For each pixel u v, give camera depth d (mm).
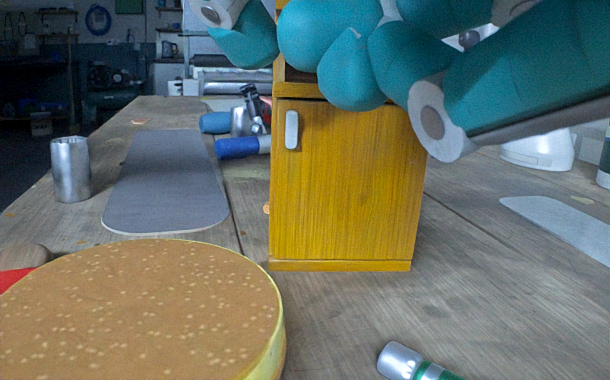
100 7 4813
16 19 4583
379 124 193
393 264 218
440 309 187
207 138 533
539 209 323
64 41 4879
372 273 217
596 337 163
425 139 82
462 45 729
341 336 166
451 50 78
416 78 79
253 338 99
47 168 3229
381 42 88
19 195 2584
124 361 87
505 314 183
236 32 121
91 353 88
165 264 131
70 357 85
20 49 4717
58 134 4585
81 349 89
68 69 4549
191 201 302
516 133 60
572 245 259
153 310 107
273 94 185
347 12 94
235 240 247
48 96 5035
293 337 164
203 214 279
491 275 219
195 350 93
